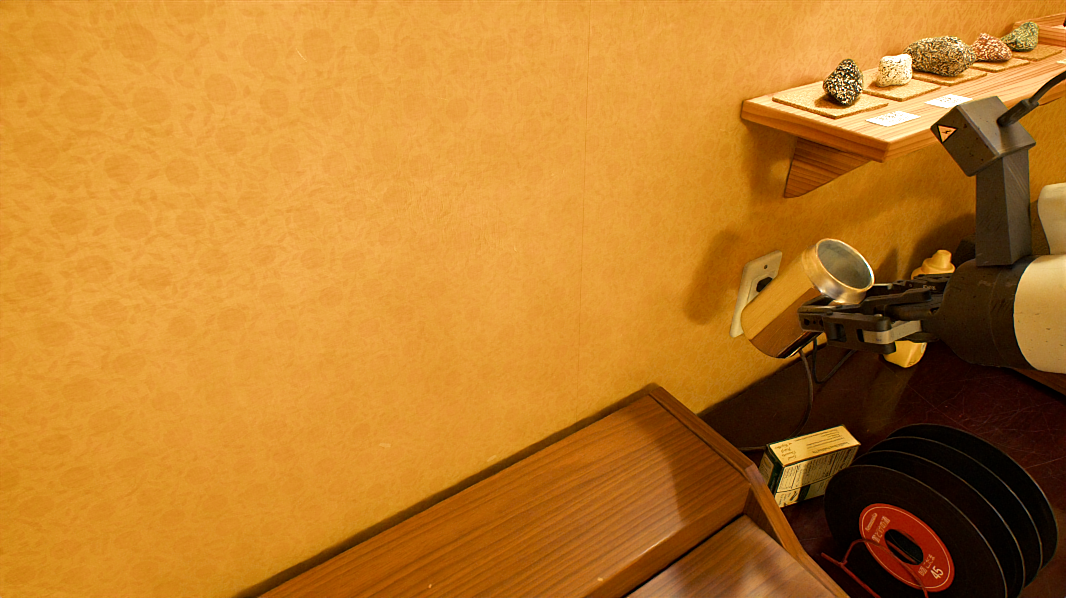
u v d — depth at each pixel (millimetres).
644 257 640
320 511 553
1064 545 685
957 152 377
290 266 423
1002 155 359
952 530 536
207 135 356
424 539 572
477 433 625
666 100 549
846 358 961
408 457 584
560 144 505
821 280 496
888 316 447
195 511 477
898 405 876
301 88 372
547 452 660
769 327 547
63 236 340
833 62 662
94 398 392
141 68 323
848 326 437
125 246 359
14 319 346
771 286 546
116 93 322
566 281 590
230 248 394
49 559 427
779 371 975
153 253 370
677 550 596
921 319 412
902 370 940
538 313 589
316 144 393
